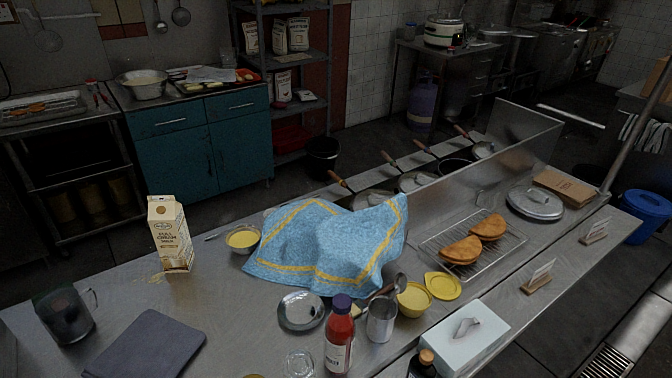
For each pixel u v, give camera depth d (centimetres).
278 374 89.0
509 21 466.5
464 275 116.2
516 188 150.4
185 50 260.5
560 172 168.0
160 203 102.0
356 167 326.6
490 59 349.7
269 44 295.3
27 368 88.3
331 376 89.0
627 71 501.4
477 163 130.3
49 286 212.1
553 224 137.9
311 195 147.9
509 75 416.5
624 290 222.8
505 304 112.0
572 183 155.7
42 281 214.8
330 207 132.6
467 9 410.6
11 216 193.5
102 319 99.6
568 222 139.2
